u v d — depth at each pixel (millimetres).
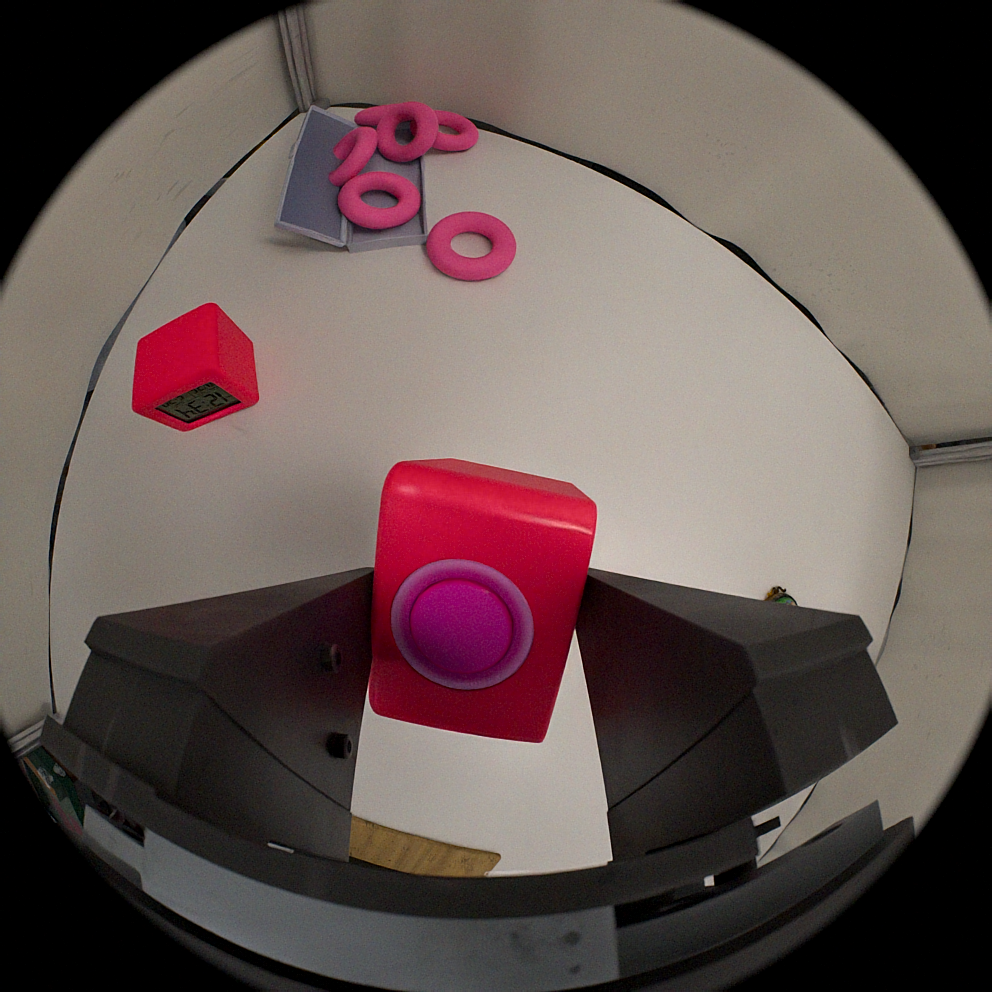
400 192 275
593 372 311
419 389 294
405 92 262
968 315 125
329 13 111
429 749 289
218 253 270
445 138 272
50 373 179
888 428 378
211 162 231
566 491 116
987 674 129
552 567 100
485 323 301
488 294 302
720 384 328
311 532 282
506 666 106
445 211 298
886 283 218
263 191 275
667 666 57
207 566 269
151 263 247
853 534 356
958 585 251
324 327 285
